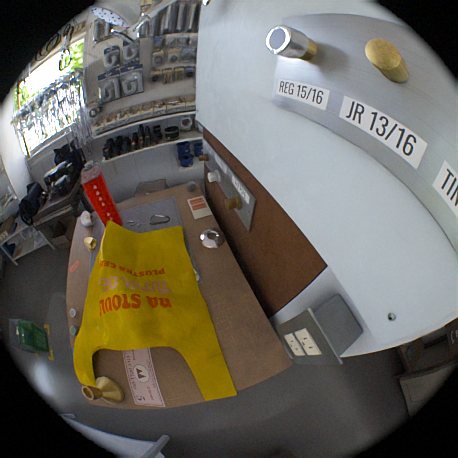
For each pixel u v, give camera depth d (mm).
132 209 480
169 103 1083
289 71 96
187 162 1545
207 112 313
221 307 321
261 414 580
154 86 1068
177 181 2012
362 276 103
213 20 143
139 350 233
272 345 271
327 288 167
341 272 124
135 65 762
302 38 54
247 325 299
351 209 103
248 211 308
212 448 315
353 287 112
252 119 181
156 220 458
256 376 226
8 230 602
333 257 130
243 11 86
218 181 394
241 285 357
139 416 426
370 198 86
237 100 194
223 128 264
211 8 122
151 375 202
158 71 911
